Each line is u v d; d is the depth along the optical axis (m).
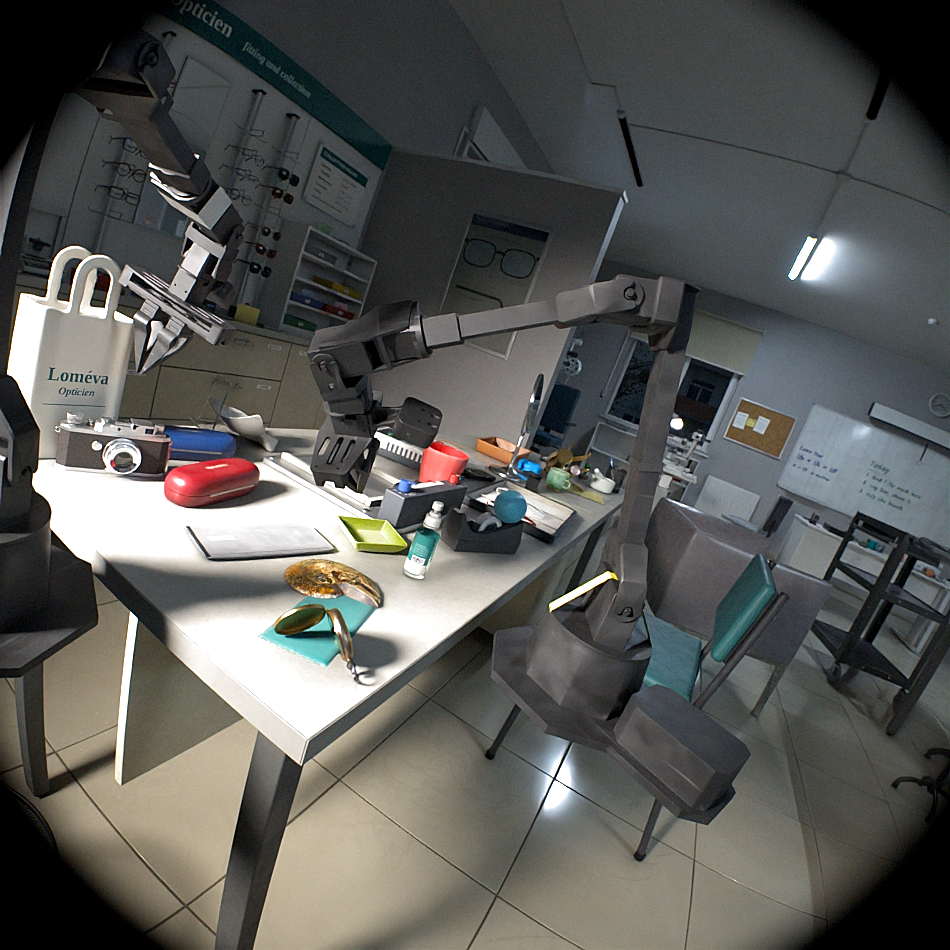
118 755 0.647
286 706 0.386
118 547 0.492
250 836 0.479
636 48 2.619
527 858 1.131
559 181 2.549
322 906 0.860
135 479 0.648
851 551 4.746
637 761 0.459
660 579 2.230
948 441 5.499
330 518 0.773
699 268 6.056
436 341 0.479
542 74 3.247
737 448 6.706
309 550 0.636
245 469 0.722
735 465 6.729
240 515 0.670
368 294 3.072
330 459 0.566
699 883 1.193
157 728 0.689
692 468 6.933
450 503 0.956
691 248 5.506
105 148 1.611
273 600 0.516
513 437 2.740
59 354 0.564
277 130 2.209
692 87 2.778
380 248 3.018
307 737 0.365
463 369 2.839
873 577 3.289
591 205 2.492
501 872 1.071
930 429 5.583
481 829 1.173
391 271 2.995
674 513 2.417
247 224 2.307
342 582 0.580
